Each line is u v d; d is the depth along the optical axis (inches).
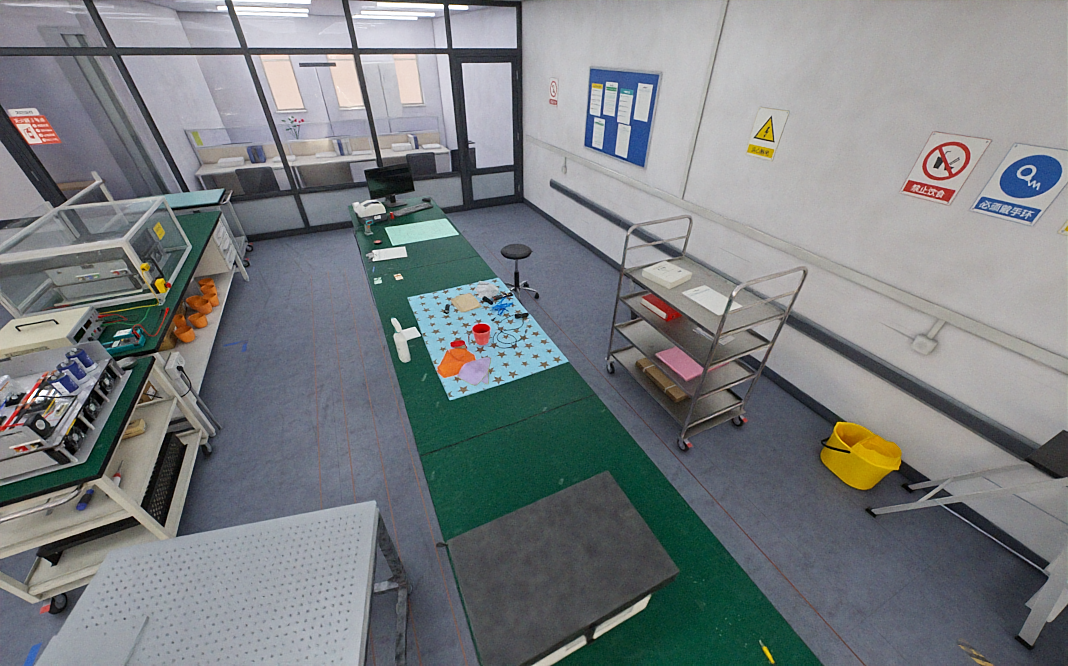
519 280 181.43
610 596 41.51
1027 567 82.49
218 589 50.57
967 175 76.44
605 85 163.98
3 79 212.02
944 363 87.02
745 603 49.25
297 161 239.04
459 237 141.68
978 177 75.28
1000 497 84.22
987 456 84.44
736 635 46.57
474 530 47.06
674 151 140.44
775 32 100.88
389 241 138.52
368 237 141.27
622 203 174.30
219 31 299.19
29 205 172.04
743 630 46.97
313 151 252.21
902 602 77.19
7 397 68.78
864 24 84.69
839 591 78.69
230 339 144.37
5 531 67.82
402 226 149.64
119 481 75.18
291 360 135.01
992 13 68.82
